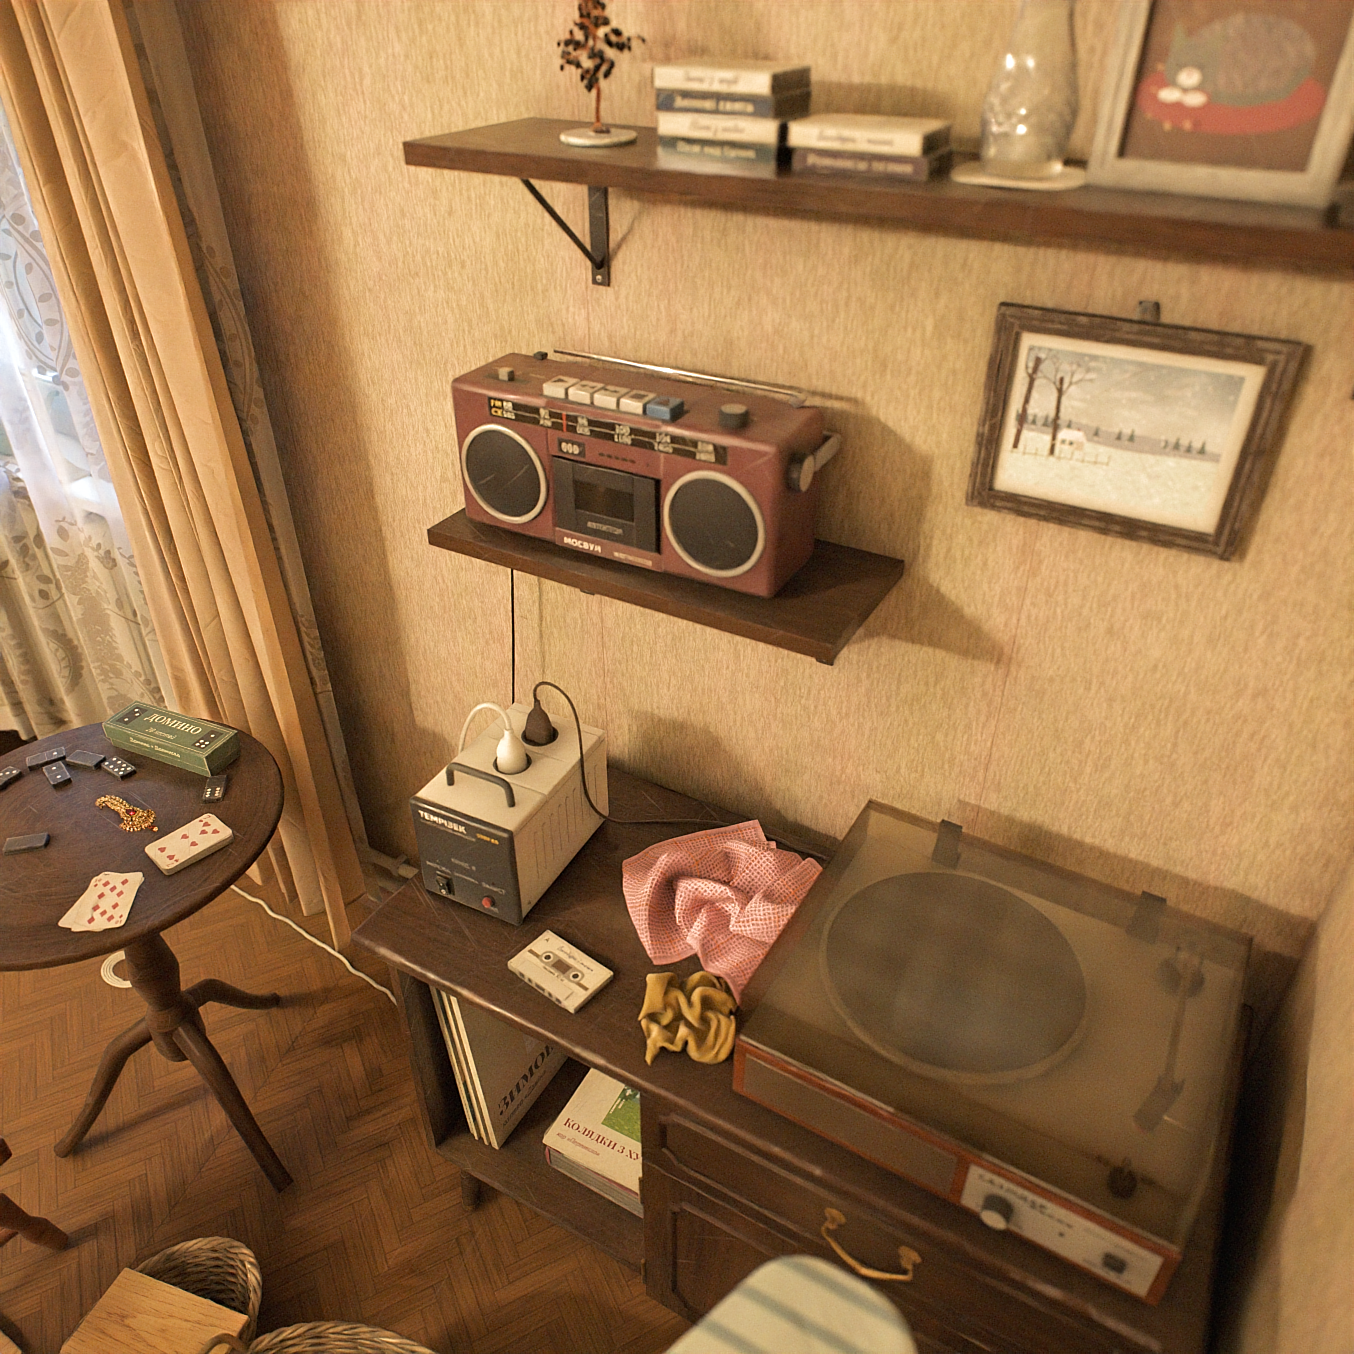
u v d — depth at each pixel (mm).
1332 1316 686
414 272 1296
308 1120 1728
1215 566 996
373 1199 1619
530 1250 1556
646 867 1314
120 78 1156
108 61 1148
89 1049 1840
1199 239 702
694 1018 1111
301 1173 1654
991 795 1253
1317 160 717
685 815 1410
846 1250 1069
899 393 1066
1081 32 845
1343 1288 682
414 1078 1430
